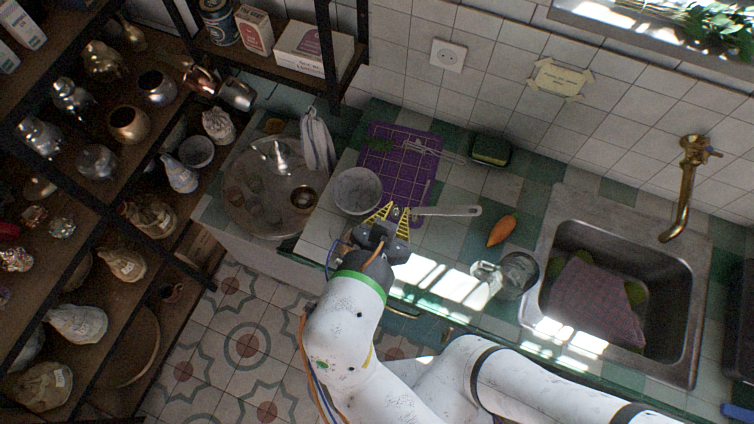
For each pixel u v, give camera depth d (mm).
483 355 823
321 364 636
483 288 1077
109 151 1136
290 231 1455
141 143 1222
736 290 1025
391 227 738
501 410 762
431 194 1179
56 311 1204
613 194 1178
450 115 1236
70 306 1358
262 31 1039
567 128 1094
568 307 1180
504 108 1123
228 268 1986
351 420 689
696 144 948
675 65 838
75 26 891
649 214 1150
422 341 1720
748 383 949
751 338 962
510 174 1203
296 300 1929
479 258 1108
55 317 1191
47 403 1223
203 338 1864
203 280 1793
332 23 1117
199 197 1575
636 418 563
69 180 982
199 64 1116
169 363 1823
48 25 893
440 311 1055
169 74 1319
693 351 1012
